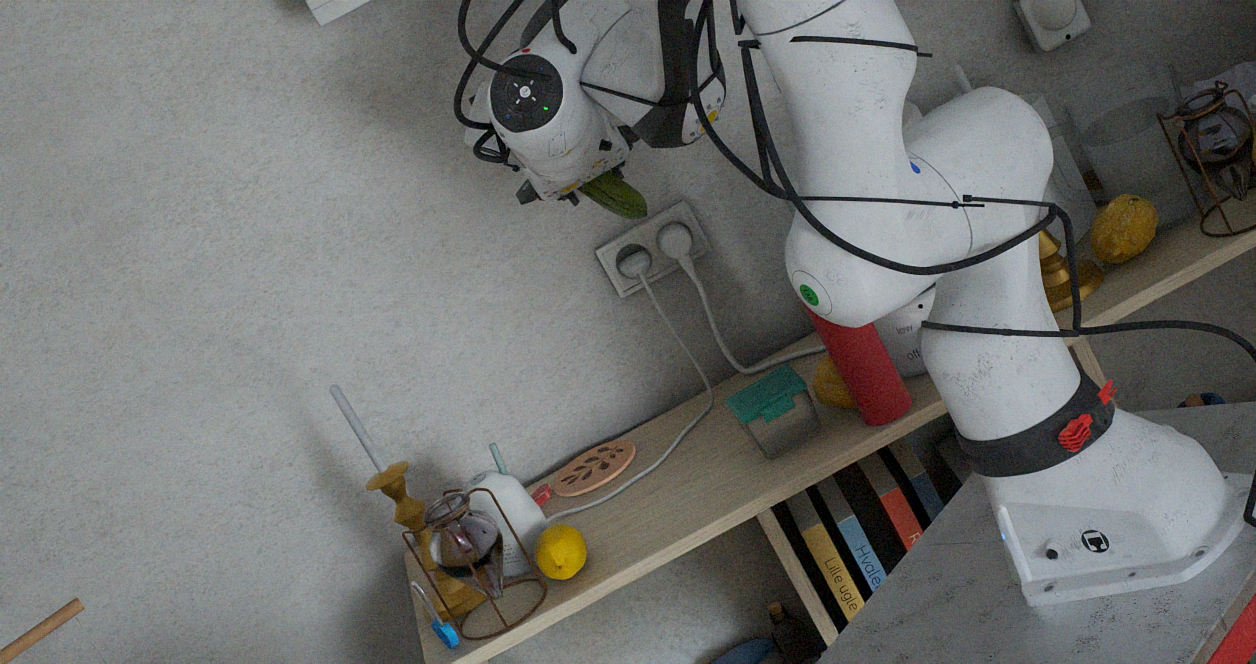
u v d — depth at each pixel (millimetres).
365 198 3116
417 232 3136
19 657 3219
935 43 3156
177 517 3195
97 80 3036
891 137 2257
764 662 3331
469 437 3217
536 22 2666
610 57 2636
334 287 3141
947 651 2399
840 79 2246
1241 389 3314
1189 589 2302
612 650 3299
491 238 3150
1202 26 3195
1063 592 2374
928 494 3072
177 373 3145
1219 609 2255
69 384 3131
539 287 3175
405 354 3176
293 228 3115
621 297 3182
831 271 2262
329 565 3239
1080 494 2348
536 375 3206
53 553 3187
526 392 3210
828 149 2269
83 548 3191
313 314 3147
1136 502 2328
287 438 3186
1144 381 3293
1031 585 2407
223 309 3131
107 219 3082
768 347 3236
